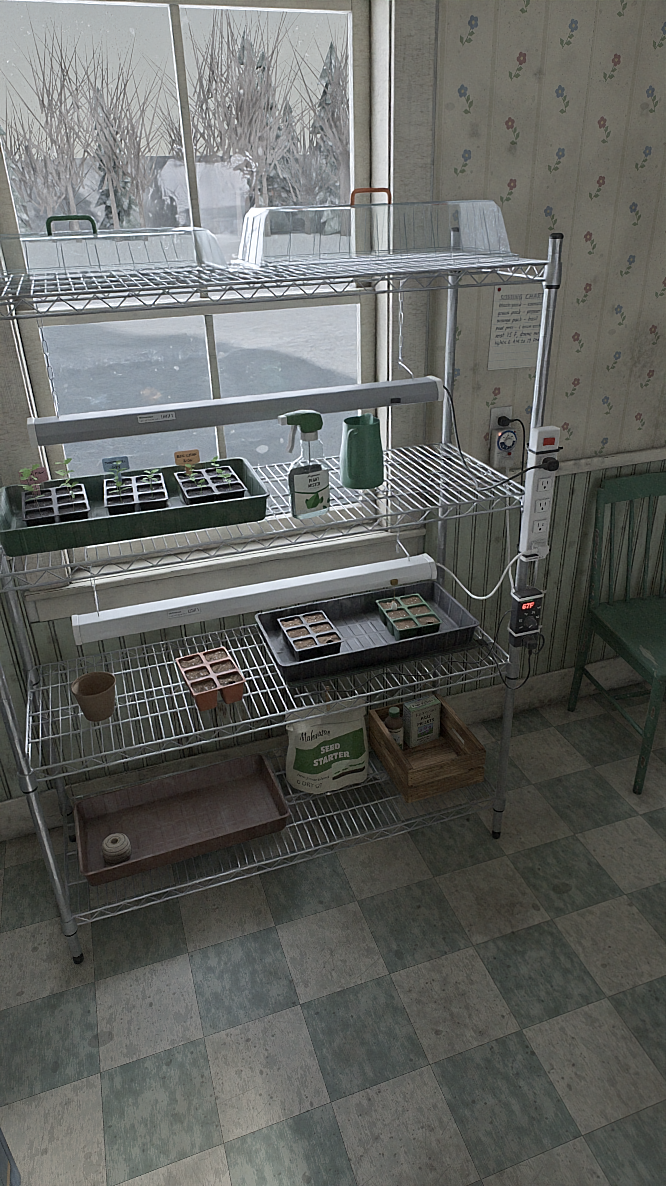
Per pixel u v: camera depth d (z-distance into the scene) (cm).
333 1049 168.1
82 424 150.2
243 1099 159.4
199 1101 159.3
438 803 234.5
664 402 235.6
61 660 207.2
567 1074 162.0
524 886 205.7
